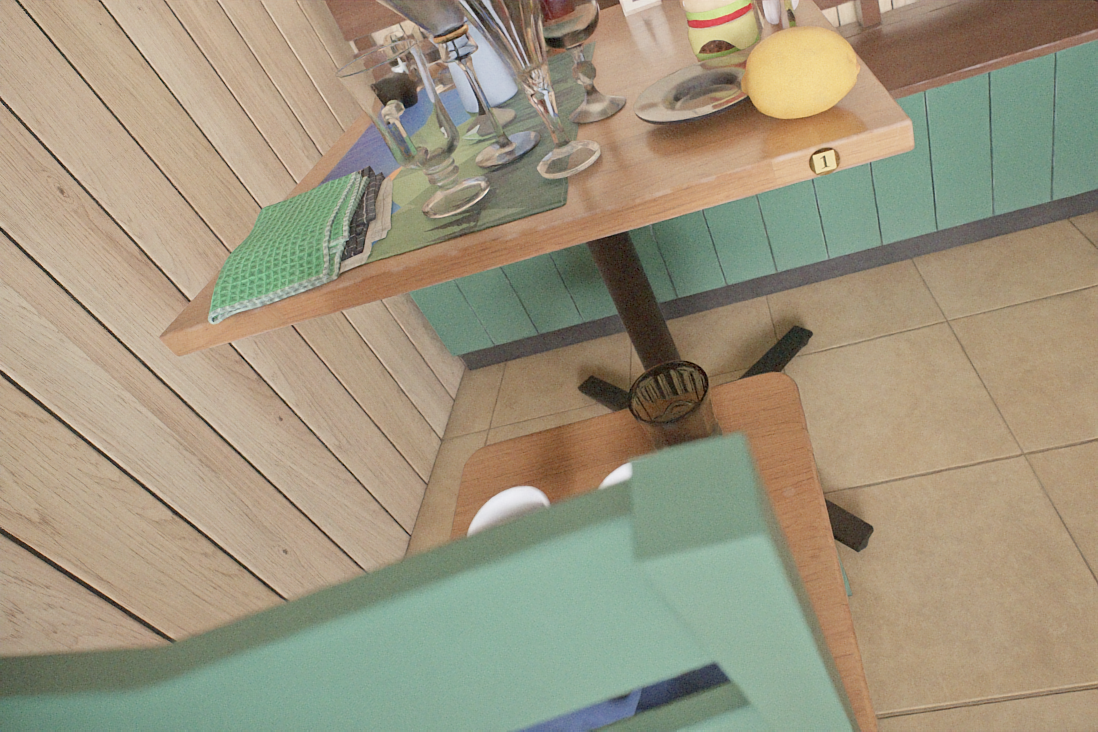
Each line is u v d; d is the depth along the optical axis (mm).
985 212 1410
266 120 1236
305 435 1124
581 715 498
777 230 1431
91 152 887
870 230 1433
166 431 886
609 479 565
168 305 938
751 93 553
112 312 858
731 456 171
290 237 651
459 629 186
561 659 203
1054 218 1455
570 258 1469
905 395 1223
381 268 595
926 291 1417
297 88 1351
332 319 1268
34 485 723
